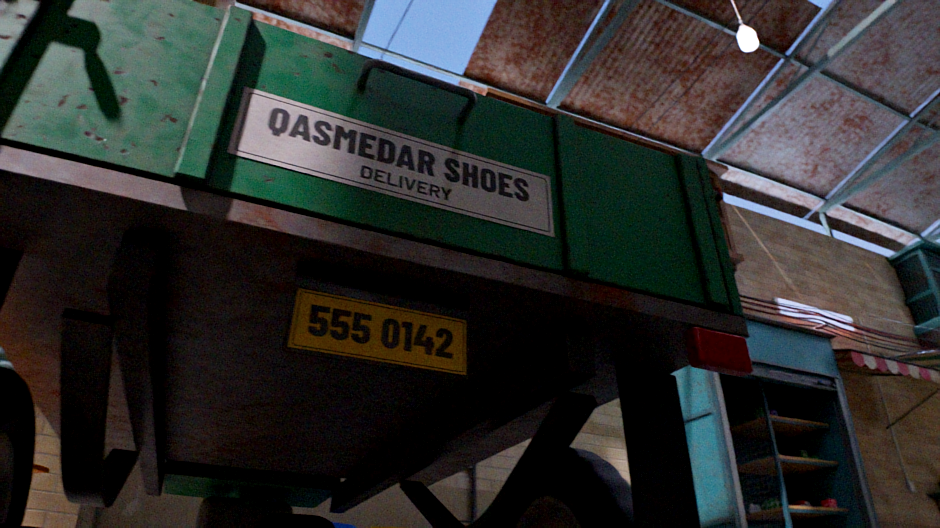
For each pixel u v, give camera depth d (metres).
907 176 7.261
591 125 5.593
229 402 1.138
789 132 6.691
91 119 0.602
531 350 0.848
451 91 0.764
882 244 8.204
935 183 7.390
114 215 0.606
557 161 0.837
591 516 0.931
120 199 0.582
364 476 1.539
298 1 5.304
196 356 0.936
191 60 0.683
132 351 0.724
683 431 0.911
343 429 1.288
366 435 1.328
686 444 0.902
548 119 0.877
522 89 6.083
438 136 0.776
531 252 0.744
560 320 0.795
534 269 0.736
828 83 6.214
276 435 1.341
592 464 0.994
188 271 0.702
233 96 0.682
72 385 0.668
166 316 0.811
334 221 0.663
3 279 0.648
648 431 0.886
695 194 0.908
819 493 4.851
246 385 1.051
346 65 0.772
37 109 0.583
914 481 5.826
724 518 3.953
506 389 0.895
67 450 0.723
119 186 0.583
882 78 6.179
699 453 4.305
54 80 0.605
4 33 0.595
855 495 4.485
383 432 1.303
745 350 0.804
